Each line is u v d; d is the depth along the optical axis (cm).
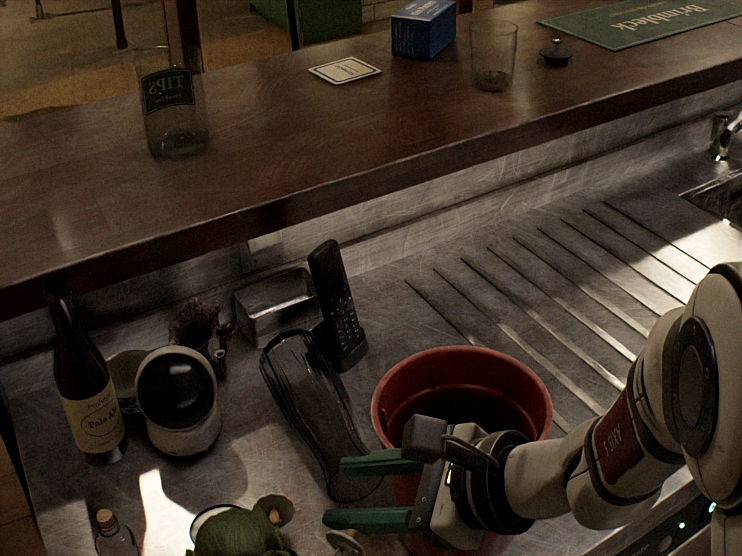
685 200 130.8
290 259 110.1
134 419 91.7
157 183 102.4
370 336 104.1
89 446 82.7
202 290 104.7
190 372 83.0
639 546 86.8
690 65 133.2
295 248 109.8
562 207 130.3
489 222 125.9
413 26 135.6
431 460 49.4
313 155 107.4
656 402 30.0
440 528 52.2
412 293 111.8
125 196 99.7
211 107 123.2
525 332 103.5
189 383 82.6
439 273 115.2
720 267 22.6
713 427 20.6
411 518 54.4
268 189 99.8
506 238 123.0
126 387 94.7
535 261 117.3
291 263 109.8
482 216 124.5
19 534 181.8
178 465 85.5
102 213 96.2
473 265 116.6
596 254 118.2
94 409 80.6
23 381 94.4
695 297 23.2
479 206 123.3
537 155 127.2
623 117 125.6
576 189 133.8
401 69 133.9
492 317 106.0
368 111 119.3
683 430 22.9
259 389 96.0
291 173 103.2
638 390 32.0
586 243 120.9
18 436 89.0
